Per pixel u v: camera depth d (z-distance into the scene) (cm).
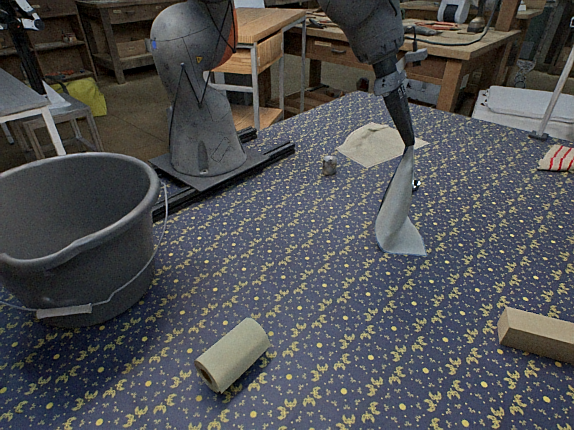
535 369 63.7
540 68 507.4
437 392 60.4
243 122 217.9
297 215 101.4
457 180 117.1
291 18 222.1
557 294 77.8
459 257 87.3
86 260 58.1
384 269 84.0
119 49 439.1
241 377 62.5
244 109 236.1
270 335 69.4
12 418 57.0
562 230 95.8
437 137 144.6
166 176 119.3
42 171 75.9
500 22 249.3
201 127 104.1
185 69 93.0
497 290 78.7
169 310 74.3
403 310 74.3
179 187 113.6
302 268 84.3
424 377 62.5
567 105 209.4
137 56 451.2
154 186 67.1
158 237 93.5
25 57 222.1
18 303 75.9
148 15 436.9
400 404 58.8
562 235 94.1
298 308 74.7
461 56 202.8
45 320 67.3
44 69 433.0
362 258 87.0
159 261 86.2
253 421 56.7
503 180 117.0
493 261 86.2
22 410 58.0
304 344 67.8
